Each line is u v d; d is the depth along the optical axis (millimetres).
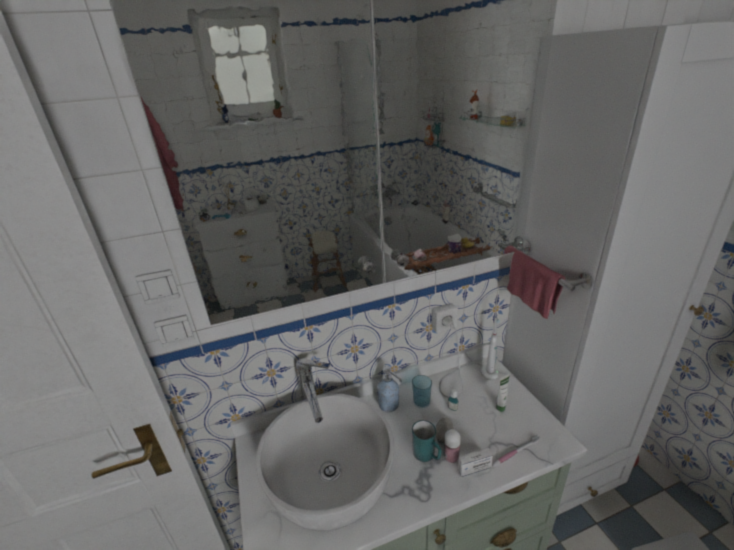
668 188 1014
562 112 1072
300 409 1230
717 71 898
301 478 1126
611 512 1744
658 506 1753
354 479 1113
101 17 750
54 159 690
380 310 1290
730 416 1583
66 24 737
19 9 708
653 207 1026
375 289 1247
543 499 1286
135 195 900
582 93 1002
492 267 1378
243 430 1289
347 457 1177
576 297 1168
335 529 987
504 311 1499
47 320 807
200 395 1194
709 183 1062
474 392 1398
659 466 1916
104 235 914
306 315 1200
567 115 1059
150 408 972
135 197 902
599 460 1566
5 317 781
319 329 1239
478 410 1327
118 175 872
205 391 1194
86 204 875
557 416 1368
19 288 767
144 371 923
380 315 1299
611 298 1122
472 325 1471
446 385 1436
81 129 814
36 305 790
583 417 1382
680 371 1738
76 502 1017
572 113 1043
